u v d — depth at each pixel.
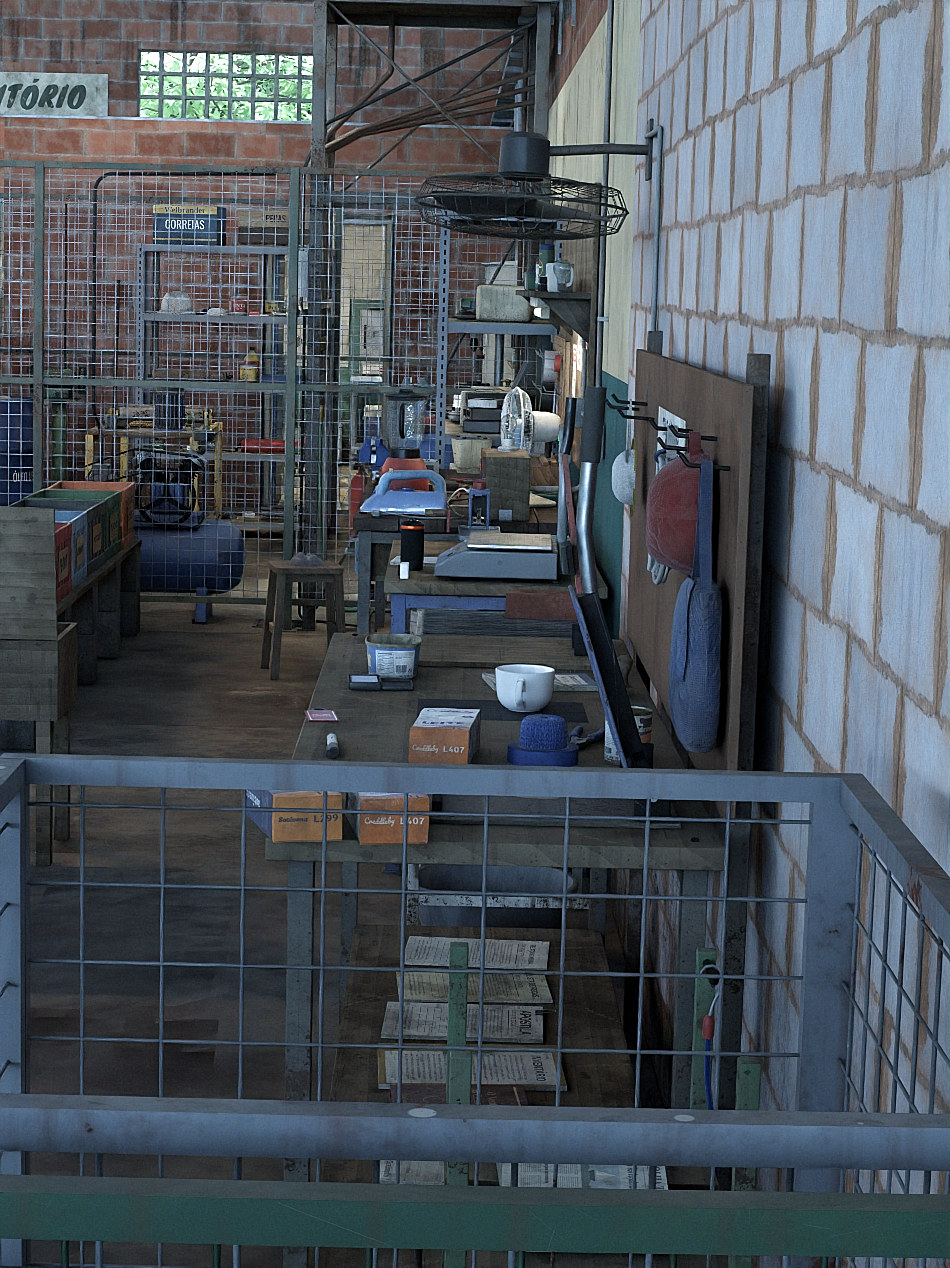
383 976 4.975
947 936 1.805
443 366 9.994
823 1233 1.213
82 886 2.320
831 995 2.332
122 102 21.484
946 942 1.808
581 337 8.254
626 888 6.041
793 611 3.303
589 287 7.871
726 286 4.191
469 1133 1.333
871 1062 2.630
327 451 12.359
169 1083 4.967
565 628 6.076
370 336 21.227
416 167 17.050
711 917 4.182
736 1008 3.514
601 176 7.763
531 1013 4.721
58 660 6.697
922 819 2.391
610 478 6.992
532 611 6.191
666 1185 3.001
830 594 2.992
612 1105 4.223
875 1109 2.138
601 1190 1.231
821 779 2.303
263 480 17.442
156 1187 1.218
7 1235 1.208
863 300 2.803
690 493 3.563
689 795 2.304
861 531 2.781
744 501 3.345
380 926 5.363
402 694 4.548
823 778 2.303
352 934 5.366
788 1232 1.213
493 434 10.083
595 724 4.289
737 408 3.378
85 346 17.193
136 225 17.082
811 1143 1.336
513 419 8.388
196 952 5.943
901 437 2.551
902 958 2.042
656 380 4.689
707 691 3.392
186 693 9.650
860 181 2.841
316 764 2.301
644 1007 5.445
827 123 3.101
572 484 9.041
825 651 3.020
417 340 17.214
